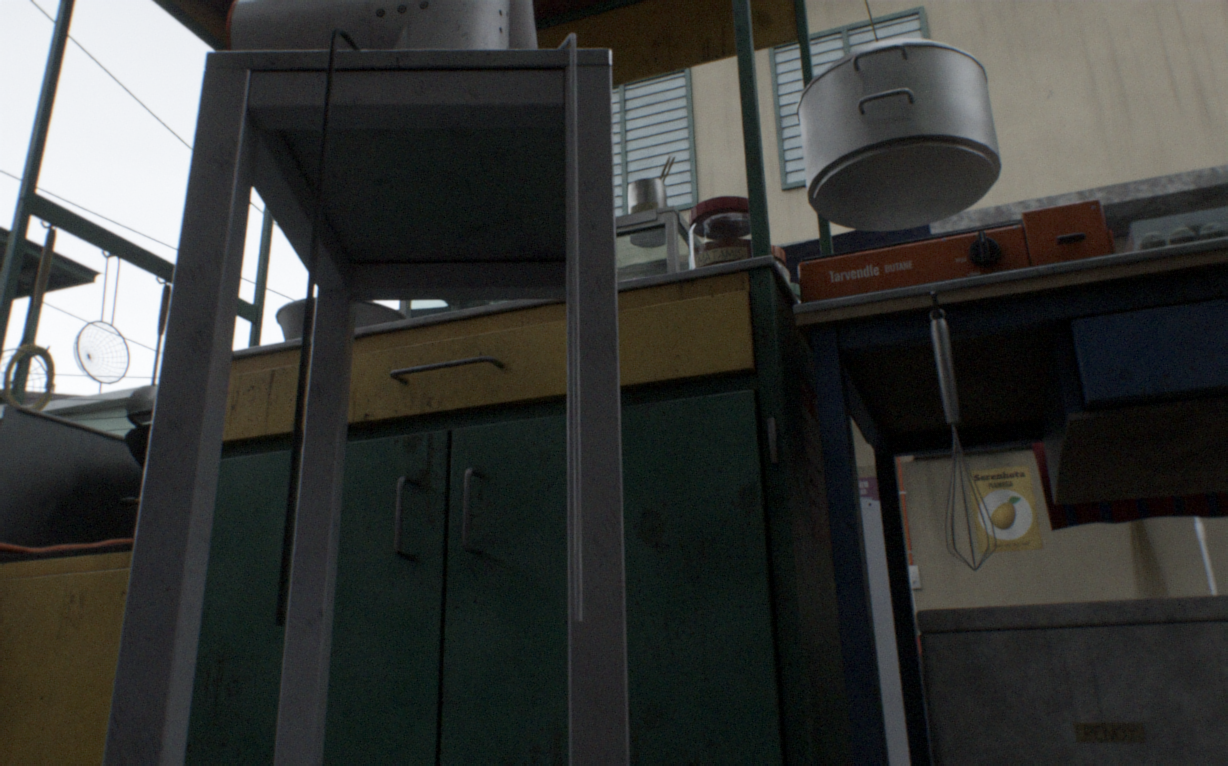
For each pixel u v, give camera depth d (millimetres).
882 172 1266
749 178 1196
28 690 1340
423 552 1182
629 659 1049
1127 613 1001
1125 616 1001
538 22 2204
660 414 1125
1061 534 5530
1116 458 1194
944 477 5856
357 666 1166
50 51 1823
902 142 1213
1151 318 999
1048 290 1042
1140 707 972
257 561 1267
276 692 1195
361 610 1188
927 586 5701
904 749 2173
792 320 1258
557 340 1207
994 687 1024
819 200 1333
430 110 730
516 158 860
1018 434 1527
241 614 1250
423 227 979
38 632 1366
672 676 1027
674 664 1030
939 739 1028
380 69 737
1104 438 1101
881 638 2241
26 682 1345
